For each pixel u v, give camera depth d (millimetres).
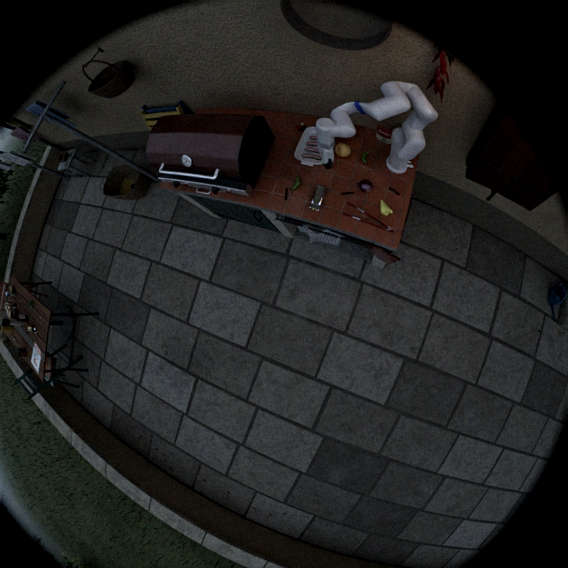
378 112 809
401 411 2041
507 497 1592
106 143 2823
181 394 2630
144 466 2651
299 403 2295
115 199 2972
